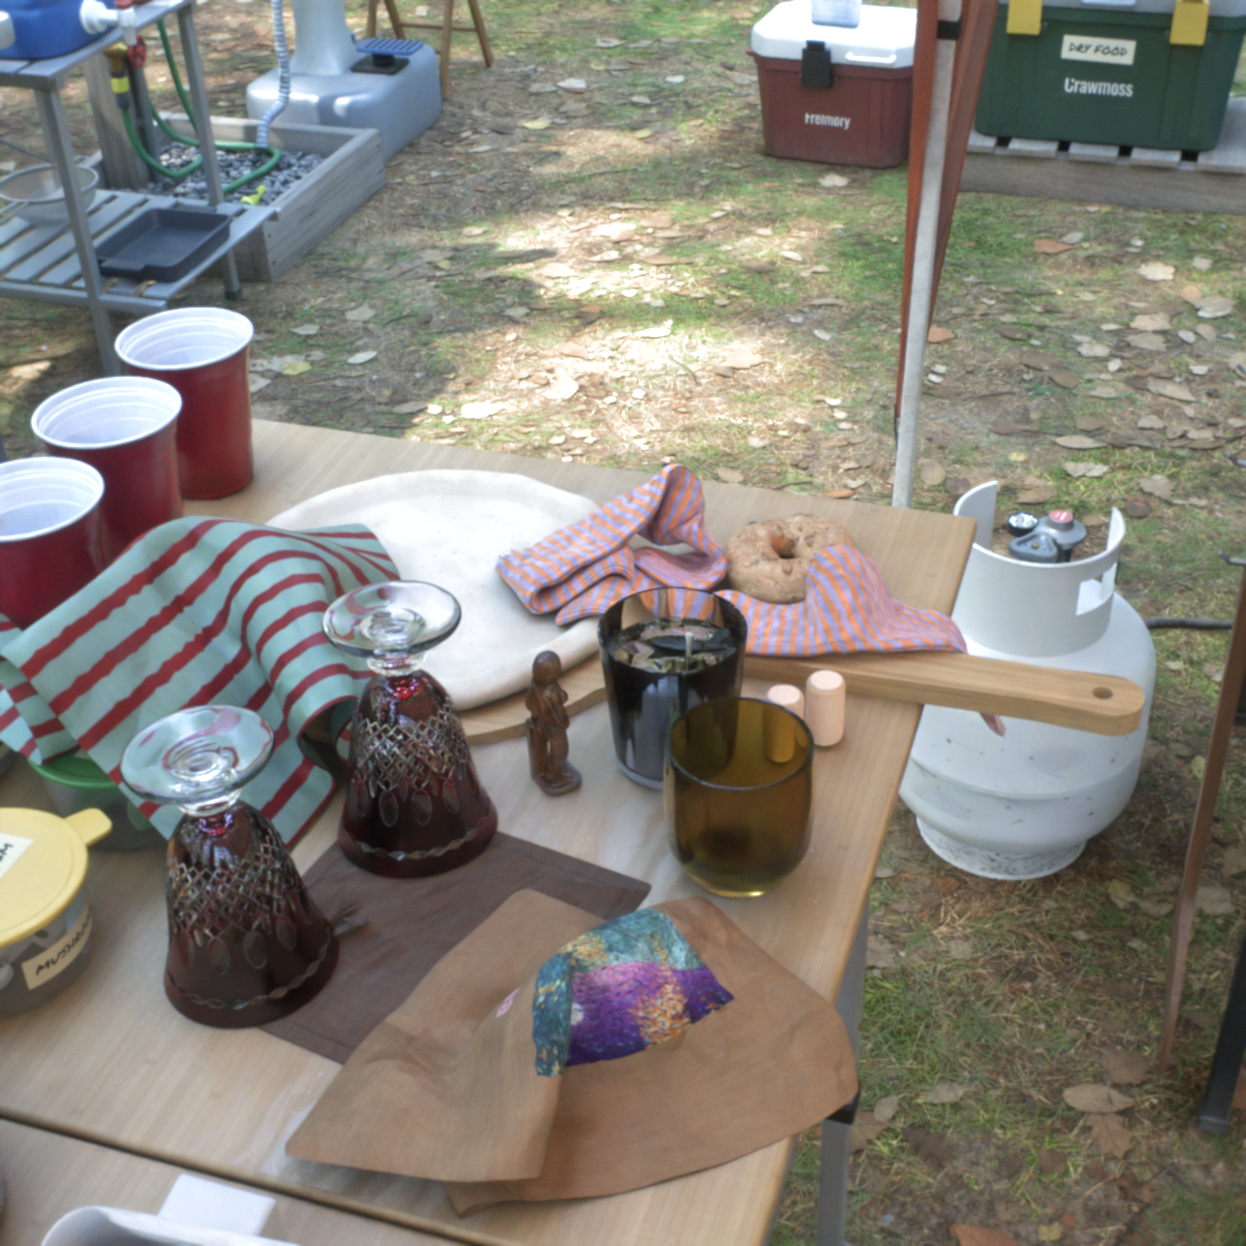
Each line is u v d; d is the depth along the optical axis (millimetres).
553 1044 770
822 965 881
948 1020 1966
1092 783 2015
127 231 3300
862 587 1077
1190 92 3748
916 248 2463
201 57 4978
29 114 4615
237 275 3695
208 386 1213
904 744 1022
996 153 3919
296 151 4093
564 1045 773
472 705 1036
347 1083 802
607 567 1103
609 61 4834
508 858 950
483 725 1034
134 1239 521
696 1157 784
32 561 1035
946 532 1209
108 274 3198
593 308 3527
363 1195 776
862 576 1082
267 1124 809
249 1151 797
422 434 3118
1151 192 3861
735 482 2946
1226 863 2157
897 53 3913
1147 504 2850
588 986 800
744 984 832
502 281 3652
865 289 3565
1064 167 3889
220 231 3291
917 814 2125
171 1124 811
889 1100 1876
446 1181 775
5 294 3211
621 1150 790
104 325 3181
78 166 3466
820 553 1089
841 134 4086
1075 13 3715
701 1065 812
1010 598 1937
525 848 957
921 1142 1829
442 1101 787
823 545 1147
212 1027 859
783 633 1080
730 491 1263
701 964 831
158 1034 856
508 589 1143
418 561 1175
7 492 1094
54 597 1057
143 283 3181
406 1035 839
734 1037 816
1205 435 3033
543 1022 775
